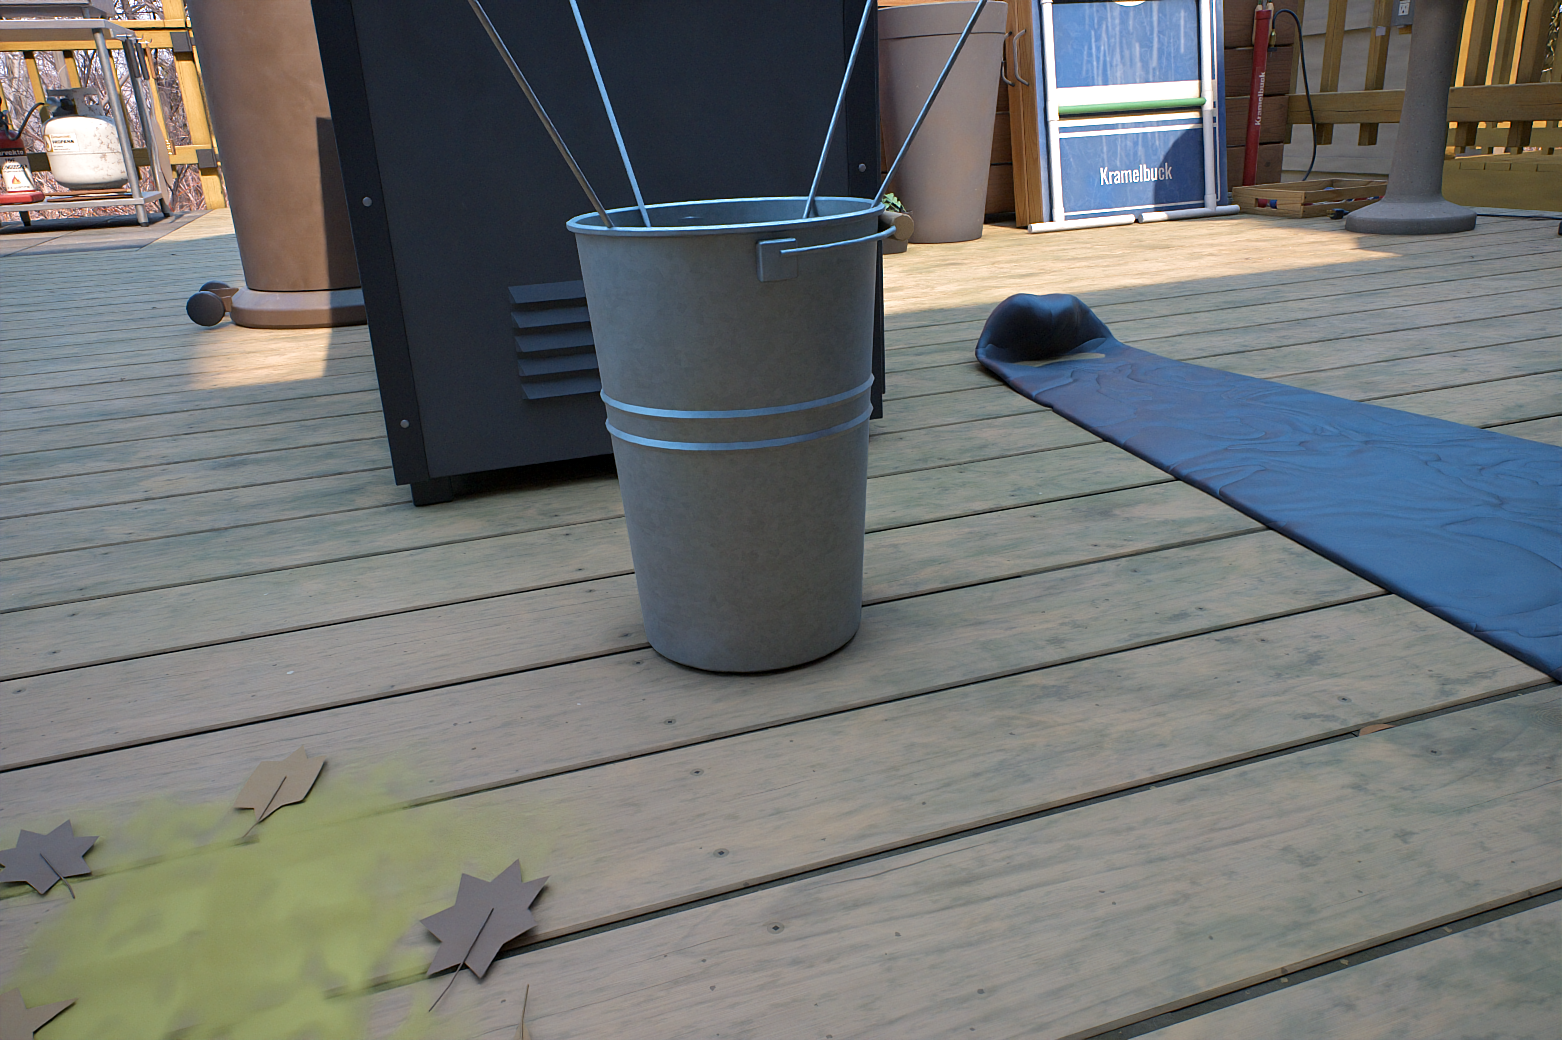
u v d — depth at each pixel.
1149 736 0.686
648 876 0.584
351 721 0.754
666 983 0.512
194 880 0.601
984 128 2.993
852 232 0.704
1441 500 1.022
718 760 0.684
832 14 1.146
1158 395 1.419
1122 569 0.928
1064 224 3.186
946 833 0.608
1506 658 0.757
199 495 1.245
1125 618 0.842
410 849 0.616
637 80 1.105
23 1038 0.498
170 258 3.678
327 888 0.587
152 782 0.696
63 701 0.802
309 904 0.576
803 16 1.138
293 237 2.227
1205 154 3.307
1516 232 2.678
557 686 0.785
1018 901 0.552
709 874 0.583
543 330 1.146
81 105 5.071
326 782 0.685
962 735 0.697
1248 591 0.876
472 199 1.089
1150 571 0.922
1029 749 0.679
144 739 0.747
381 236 1.070
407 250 1.083
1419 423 1.235
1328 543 0.941
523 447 1.175
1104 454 1.221
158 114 5.854
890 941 0.530
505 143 1.083
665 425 0.722
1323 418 1.266
